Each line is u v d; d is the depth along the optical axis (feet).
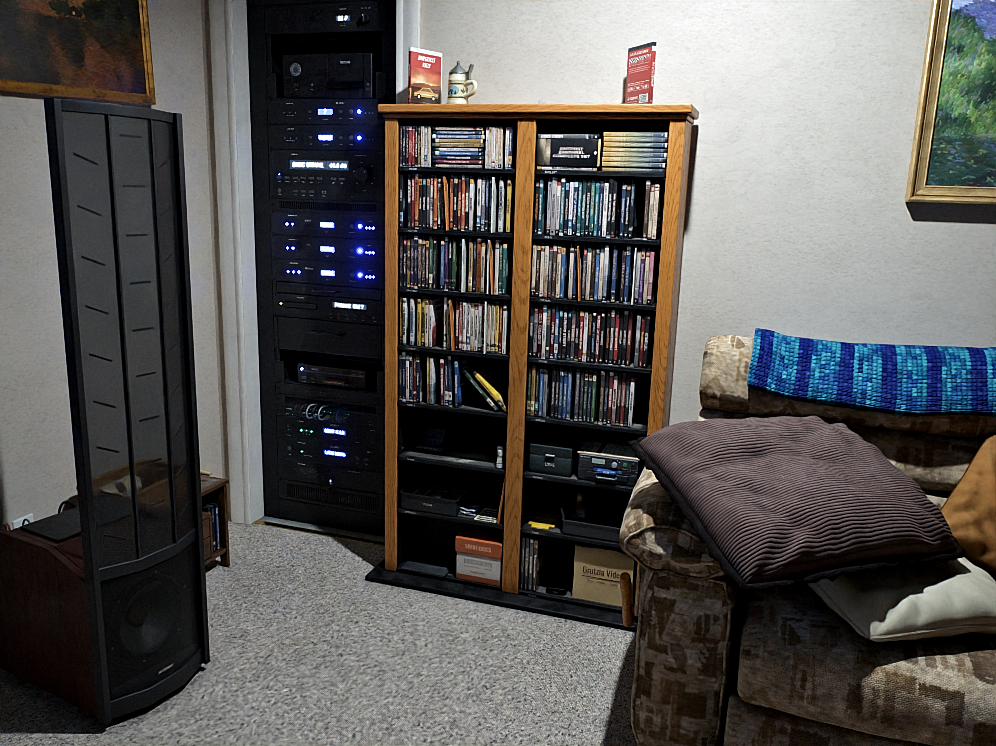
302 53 10.693
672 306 7.992
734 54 7.907
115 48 8.381
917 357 6.974
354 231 9.835
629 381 8.224
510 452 8.726
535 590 9.019
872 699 5.412
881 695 5.395
